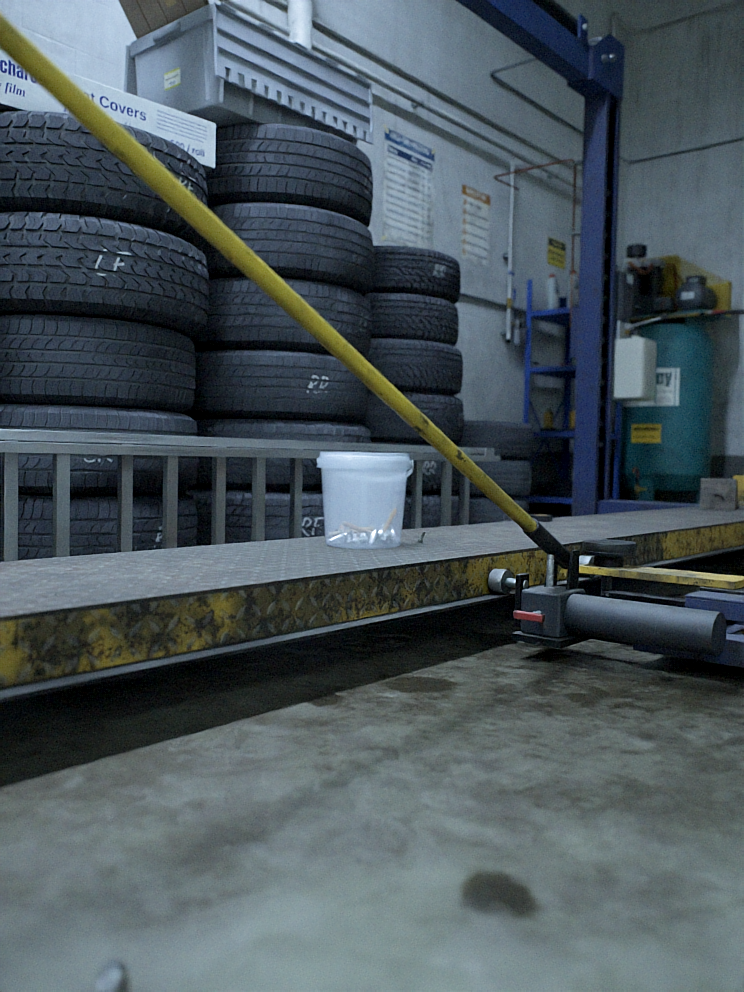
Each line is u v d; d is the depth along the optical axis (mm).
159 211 2448
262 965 626
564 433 5368
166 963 626
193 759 1045
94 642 1089
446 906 714
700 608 1572
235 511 2962
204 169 2780
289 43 2993
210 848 810
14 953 634
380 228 4465
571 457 6137
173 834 838
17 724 1165
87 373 2362
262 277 1023
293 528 2679
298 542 1919
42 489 2355
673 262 6149
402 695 1347
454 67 4891
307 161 2941
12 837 825
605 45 4408
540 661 1595
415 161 4655
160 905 706
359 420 3249
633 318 5846
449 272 3750
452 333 3790
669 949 657
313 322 1088
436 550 1811
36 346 2330
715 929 687
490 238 5240
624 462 5876
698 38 6262
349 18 4224
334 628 1380
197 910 700
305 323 1086
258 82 2872
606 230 4642
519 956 644
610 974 624
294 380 2958
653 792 971
